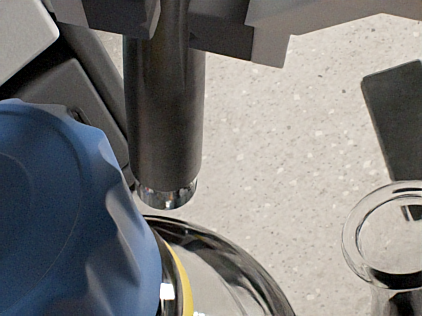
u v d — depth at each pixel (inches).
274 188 17.13
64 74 15.90
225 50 6.26
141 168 9.57
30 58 15.40
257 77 18.83
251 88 18.71
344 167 16.93
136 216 6.83
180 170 9.52
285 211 16.77
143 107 8.63
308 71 18.51
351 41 18.63
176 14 7.57
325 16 5.38
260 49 6.11
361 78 18.01
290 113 18.04
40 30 15.26
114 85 16.60
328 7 5.23
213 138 18.26
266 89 18.57
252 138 17.96
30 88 15.78
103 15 6.16
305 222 16.51
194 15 5.86
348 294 15.45
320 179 16.94
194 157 9.51
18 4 14.83
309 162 17.23
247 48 6.14
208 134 18.35
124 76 8.57
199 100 8.76
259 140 17.88
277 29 5.76
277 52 6.09
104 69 16.33
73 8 6.15
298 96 18.22
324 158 17.18
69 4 6.10
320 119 17.73
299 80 18.45
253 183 17.34
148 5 6.03
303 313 15.49
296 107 18.08
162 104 8.52
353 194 16.54
